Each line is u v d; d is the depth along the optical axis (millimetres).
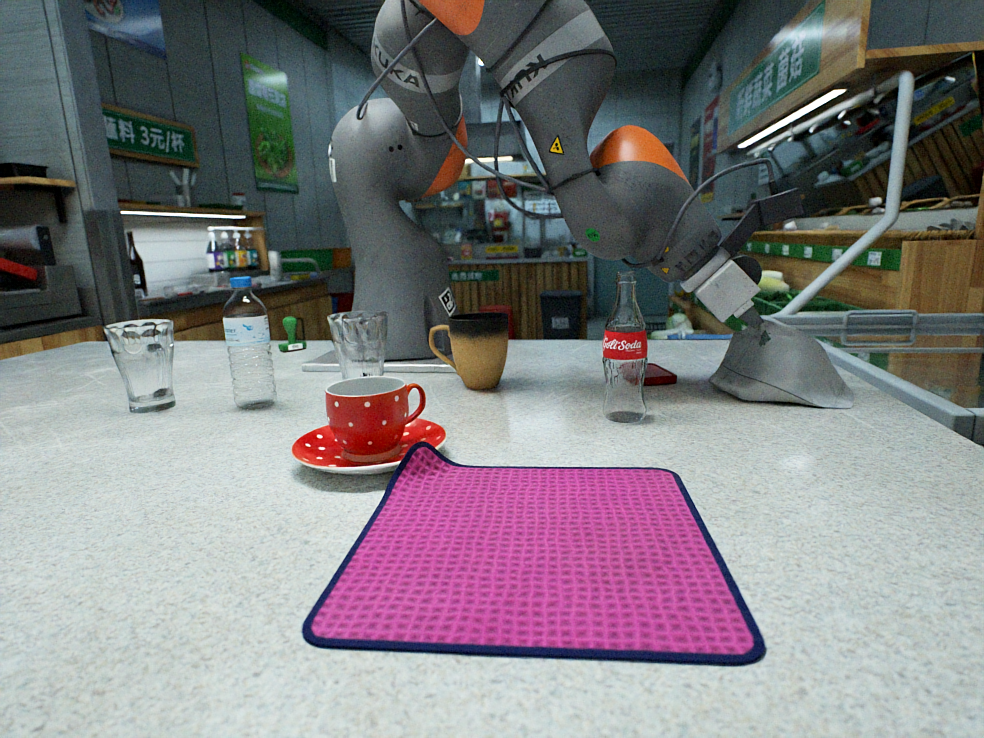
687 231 732
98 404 860
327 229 5036
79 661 325
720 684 292
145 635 345
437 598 366
